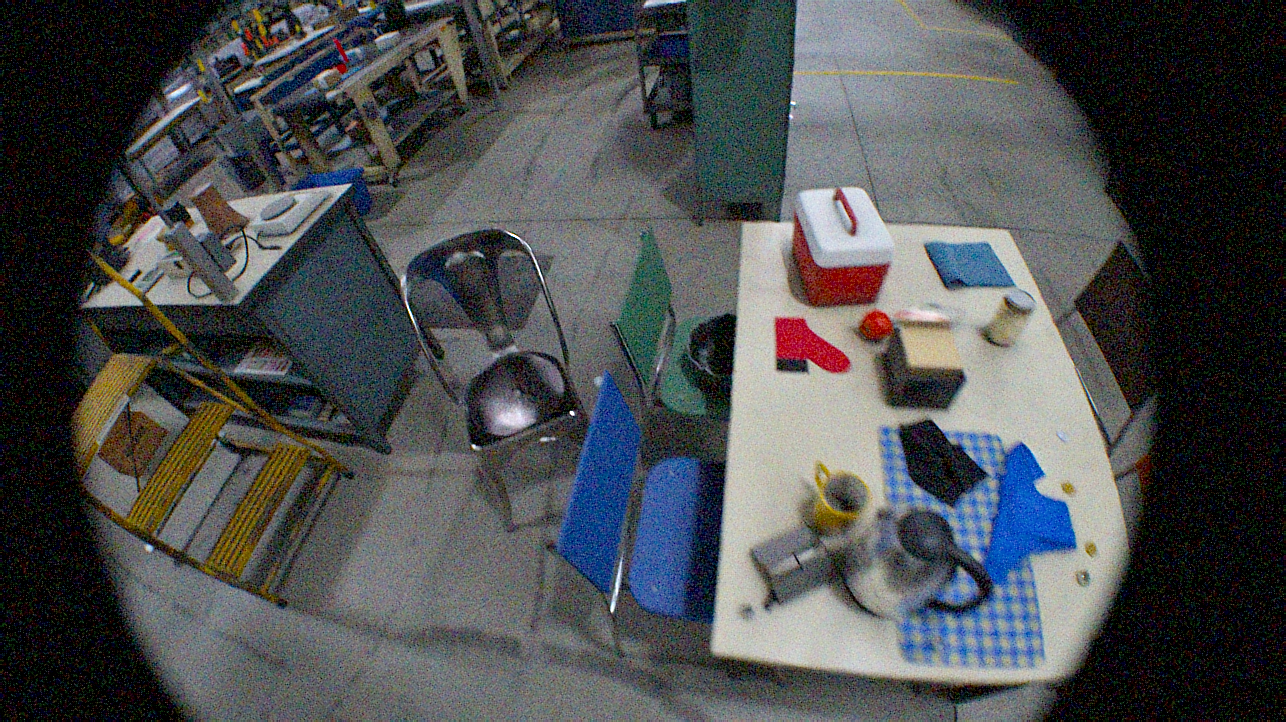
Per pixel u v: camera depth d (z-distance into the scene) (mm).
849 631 708
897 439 894
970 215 2395
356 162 4273
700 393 1406
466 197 3373
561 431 1462
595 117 3907
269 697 1437
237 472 2100
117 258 1694
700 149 2328
